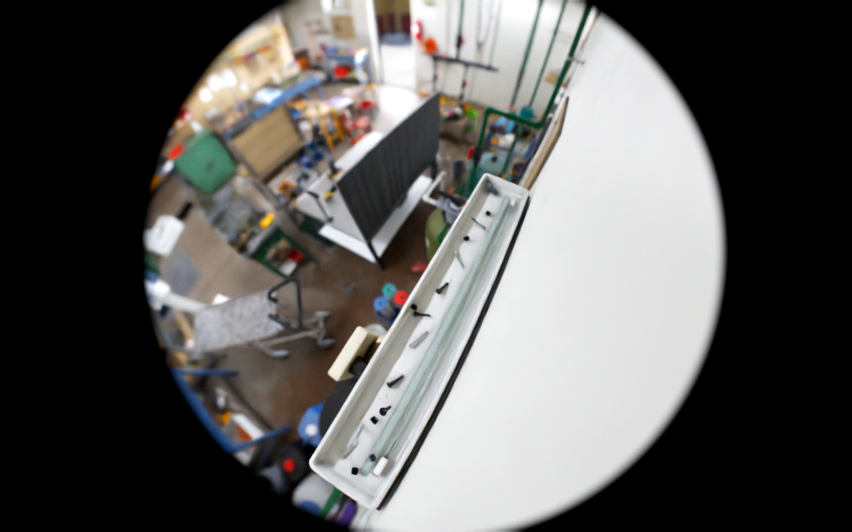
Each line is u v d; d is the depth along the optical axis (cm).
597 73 37.3
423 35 336.2
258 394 168.1
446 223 160.3
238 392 166.1
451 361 48.0
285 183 262.1
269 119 173.1
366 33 370.7
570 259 19.1
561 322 15.3
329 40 413.2
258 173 190.3
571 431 8.2
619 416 6.3
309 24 385.5
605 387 7.9
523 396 14.7
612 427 6.3
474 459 15.4
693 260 6.1
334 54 400.2
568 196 28.5
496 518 8.2
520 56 298.9
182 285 215.1
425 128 177.9
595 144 24.6
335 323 207.4
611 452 5.6
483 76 358.5
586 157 26.7
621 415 6.2
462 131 347.5
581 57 90.6
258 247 156.3
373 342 80.8
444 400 44.3
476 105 415.9
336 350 194.8
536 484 7.8
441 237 151.1
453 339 51.1
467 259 61.7
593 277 13.7
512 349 22.6
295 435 154.2
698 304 5.3
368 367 44.4
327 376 182.7
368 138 241.8
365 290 225.3
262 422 155.8
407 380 46.4
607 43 35.0
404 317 53.0
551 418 10.2
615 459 5.2
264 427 153.8
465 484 13.8
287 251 245.4
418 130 168.8
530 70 310.4
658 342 6.4
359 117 369.9
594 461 6.0
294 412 164.2
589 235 17.1
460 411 28.2
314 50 452.4
